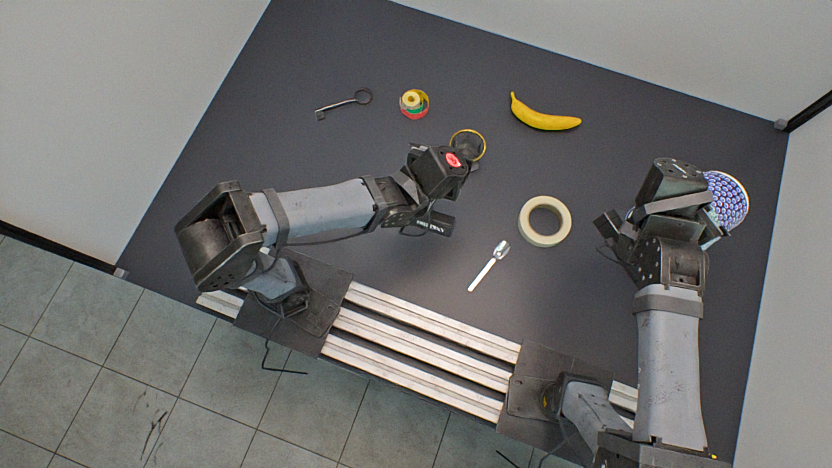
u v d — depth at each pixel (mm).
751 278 1019
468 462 1560
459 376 957
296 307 874
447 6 1179
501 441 1579
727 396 948
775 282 982
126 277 1012
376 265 1024
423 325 946
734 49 996
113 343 1667
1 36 649
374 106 1139
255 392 1621
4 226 730
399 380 915
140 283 1010
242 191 558
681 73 1103
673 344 508
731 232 1050
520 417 891
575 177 1087
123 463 1554
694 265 540
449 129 1122
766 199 1073
